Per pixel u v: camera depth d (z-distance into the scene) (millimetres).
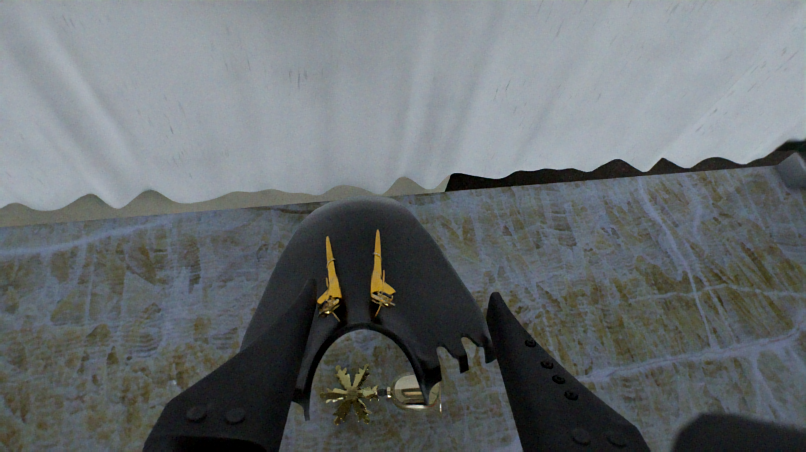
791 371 574
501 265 591
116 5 348
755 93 561
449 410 511
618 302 587
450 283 206
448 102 488
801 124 648
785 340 591
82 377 485
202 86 437
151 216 567
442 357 534
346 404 493
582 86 518
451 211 616
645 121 605
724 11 447
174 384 492
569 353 553
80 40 362
